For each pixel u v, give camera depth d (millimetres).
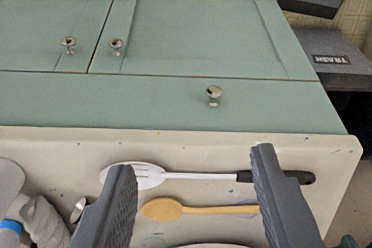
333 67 1115
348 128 1263
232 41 800
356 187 1256
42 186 550
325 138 535
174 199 564
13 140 499
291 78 680
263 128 562
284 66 714
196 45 777
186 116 575
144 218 601
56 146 503
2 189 486
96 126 545
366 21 1362
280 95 634
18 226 594
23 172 529
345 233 1109
